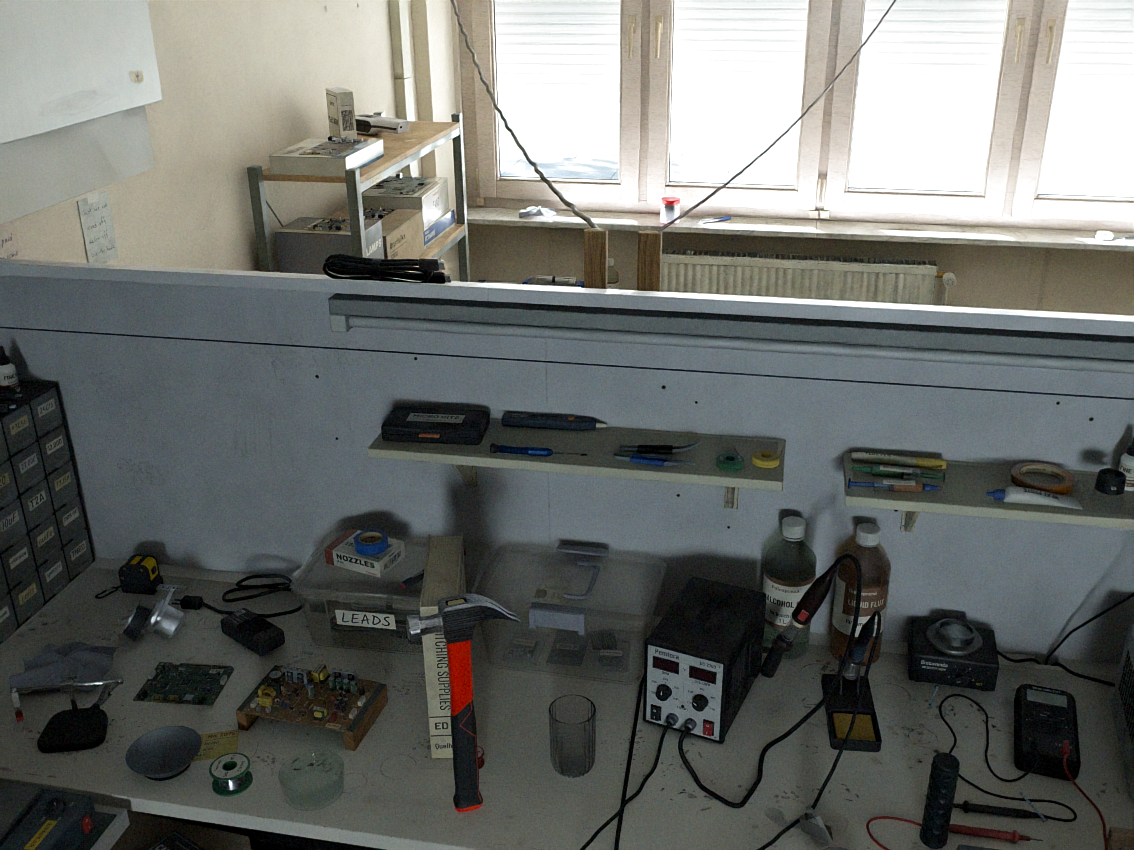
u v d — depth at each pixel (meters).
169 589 2.023
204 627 1.922
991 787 1.548
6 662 1.835
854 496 1.612
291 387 1.898
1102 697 1.724
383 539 1.846
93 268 1.511
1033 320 1.289
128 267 1.651
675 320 1.393
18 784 1.472
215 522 2.049
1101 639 1.790
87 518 2.106
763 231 4.382
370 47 3.811
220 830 2.237
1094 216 4.277
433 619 1.387
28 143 1.718
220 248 2.916
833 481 1.770
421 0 4.152
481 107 4.578
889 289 4.411
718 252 4.571
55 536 2.021
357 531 1.908
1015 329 1.298
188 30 2.686
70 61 1.755
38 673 1.762
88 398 1.992
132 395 1.971
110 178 1.931
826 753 1.615
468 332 1.464
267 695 1.682
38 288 1.918
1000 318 1.296
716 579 1.887
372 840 1.486
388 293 1.439
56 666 1.777
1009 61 4.116
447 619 1.383
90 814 1.474
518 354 1.789
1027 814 1.488
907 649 1.844
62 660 1.788
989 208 4.343
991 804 1.518
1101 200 4.257
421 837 1.474
